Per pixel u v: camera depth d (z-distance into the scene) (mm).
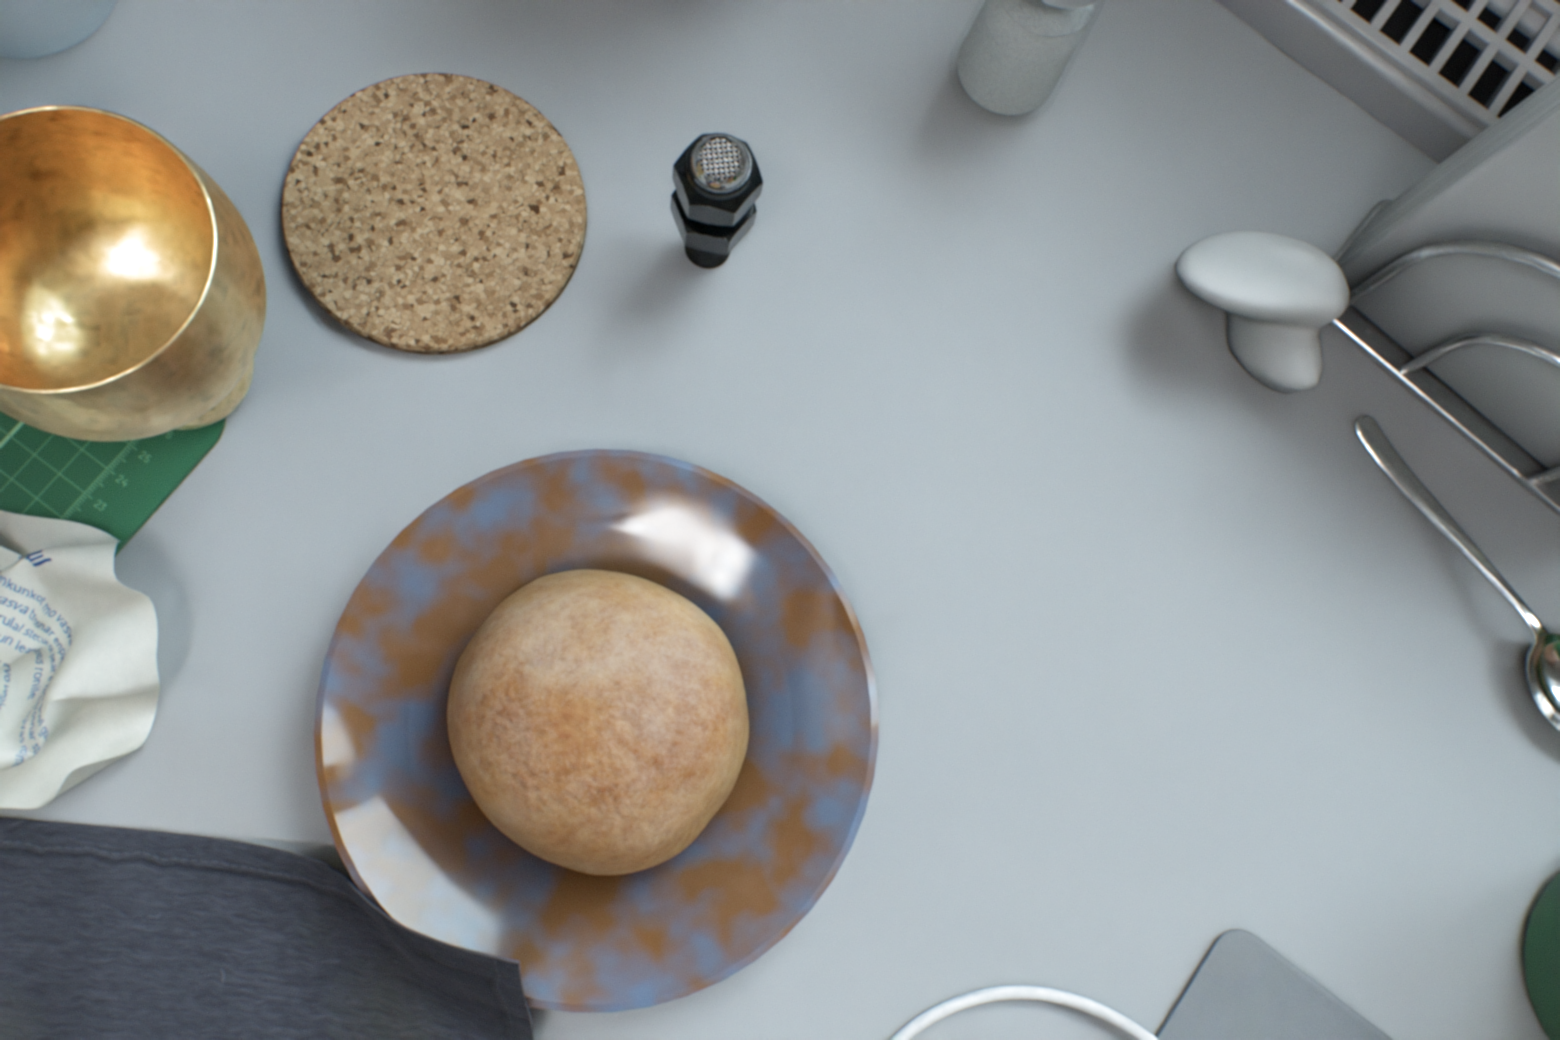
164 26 443
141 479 410
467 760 365
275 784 400
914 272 455
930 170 463
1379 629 447
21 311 364
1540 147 360
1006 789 423
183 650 404
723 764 370
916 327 451
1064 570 439
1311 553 450
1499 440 461
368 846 383
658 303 442
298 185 431
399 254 430
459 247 433
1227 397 458
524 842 373
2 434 408
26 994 379
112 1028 380
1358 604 448
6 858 386
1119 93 477
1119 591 440
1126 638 437
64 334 371
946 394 447
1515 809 440
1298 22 514
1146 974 416
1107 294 461
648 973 384
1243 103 481
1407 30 515
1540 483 458
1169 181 472
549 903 394
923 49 472
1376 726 440
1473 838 436
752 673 414
